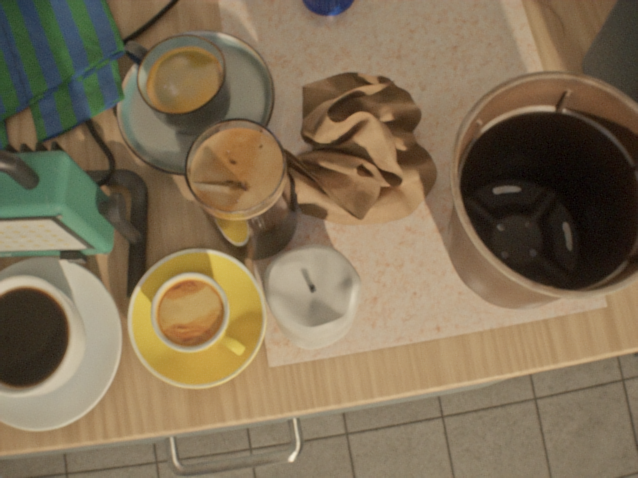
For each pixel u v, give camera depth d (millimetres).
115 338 589
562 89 499
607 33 585
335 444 1448
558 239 616
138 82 599
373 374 594
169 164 641
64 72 667
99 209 533
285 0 688
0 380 548
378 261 618
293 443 664
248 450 1449
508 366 593
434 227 624
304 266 547
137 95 661
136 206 622
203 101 608
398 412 1461
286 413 588
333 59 669
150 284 603
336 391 592
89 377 588
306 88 639
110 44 664
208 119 615
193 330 568
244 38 678
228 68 664
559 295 445
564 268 607
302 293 545
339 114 611
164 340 563
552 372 1471
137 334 591
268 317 608
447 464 1430
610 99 488
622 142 510
